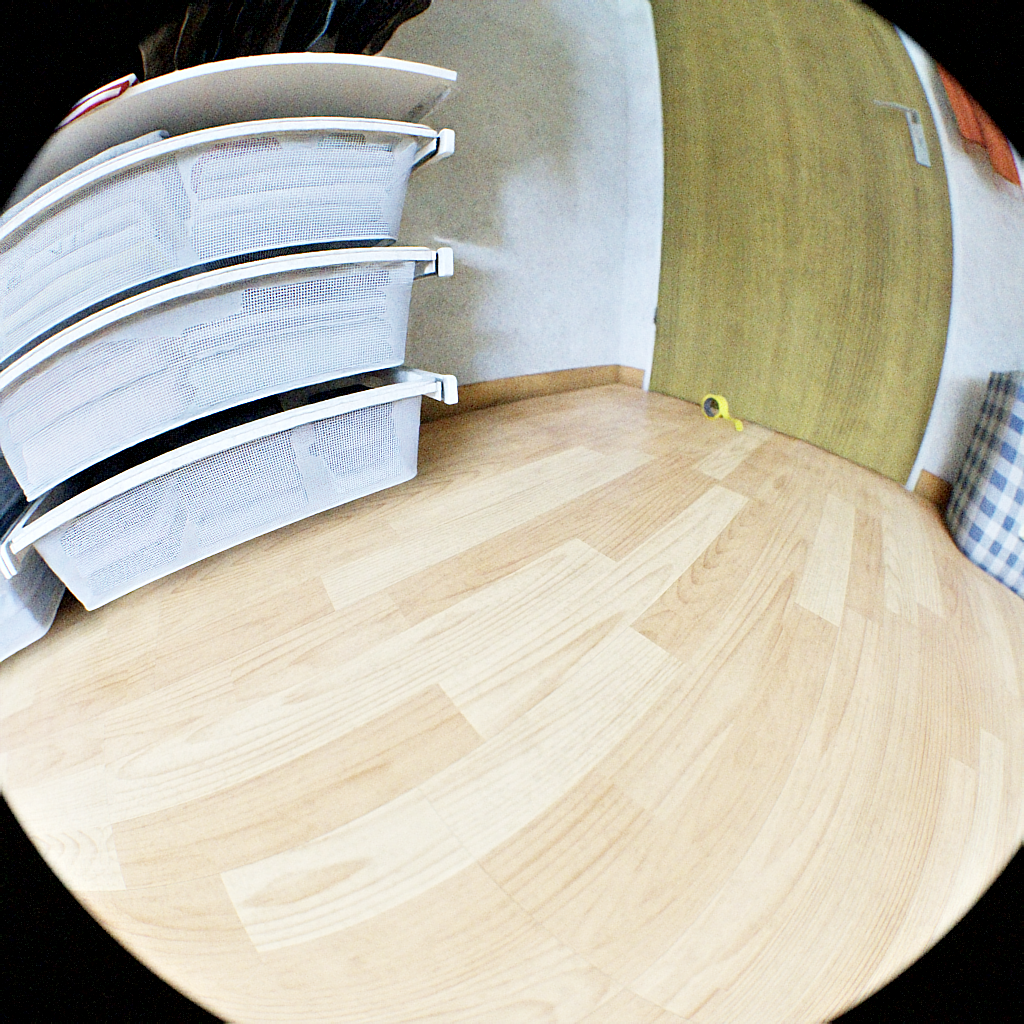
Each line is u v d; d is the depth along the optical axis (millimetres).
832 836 113
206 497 295
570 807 179
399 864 135
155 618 262
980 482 310
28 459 97
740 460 675
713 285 843
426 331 732
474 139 548
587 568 392
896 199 316
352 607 328
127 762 114
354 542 421
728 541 433
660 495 537
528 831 164
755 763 187
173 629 258
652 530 456
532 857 148
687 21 309
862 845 93
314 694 238
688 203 768
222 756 166
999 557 260
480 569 388
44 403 101
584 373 1123
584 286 977
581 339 1065
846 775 152
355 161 231
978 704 128
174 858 71
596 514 488
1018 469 205
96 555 195
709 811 163
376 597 343
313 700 233
